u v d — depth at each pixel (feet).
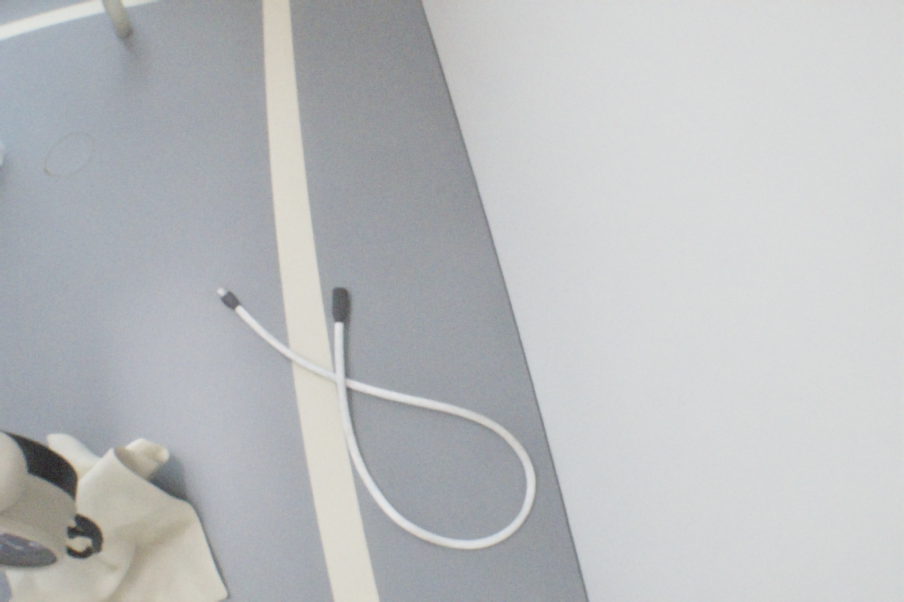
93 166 1.575
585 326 1.154
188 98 1.739
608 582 1.186
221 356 1.418
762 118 0.572
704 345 0.762
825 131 0.486
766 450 0.648
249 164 1.669
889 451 0.454
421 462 1.401
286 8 1.991
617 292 0.998
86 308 1.395
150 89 1.732
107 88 1.708
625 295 0.971
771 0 0.508
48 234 1.458
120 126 1.652
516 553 1.345
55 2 1.861
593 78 0.940
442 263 1.639
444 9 1.808
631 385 0.993
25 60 1.711
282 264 1.553
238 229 1.574
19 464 0.688
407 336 1.531
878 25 0.386
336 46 1.938
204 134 1.689
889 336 0.447
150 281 1.463
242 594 1.192
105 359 1.352
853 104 0.442
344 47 1.941
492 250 1.685
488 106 1.535
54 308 1.376
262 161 1.681
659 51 0.736
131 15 1.873
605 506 1.164
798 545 0.592
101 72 1.734
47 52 1.741
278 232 1.591
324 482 1.339
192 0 1.948
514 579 1.317
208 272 1.505
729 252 0.679
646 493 0.979
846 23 0.421
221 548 1.227
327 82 1.856
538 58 1.150
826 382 0.538
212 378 1.391
